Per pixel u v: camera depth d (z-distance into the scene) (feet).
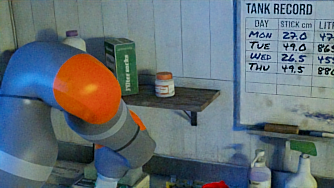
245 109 5.966
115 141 4.035
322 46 5.397
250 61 5.753
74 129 3.844
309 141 5.845
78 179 6.495
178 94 5.948
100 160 4.547
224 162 6.358
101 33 6.431
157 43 6.178
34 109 3.341
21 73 3.295
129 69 5.915
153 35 6.164
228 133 6.206
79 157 7.165
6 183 3.193
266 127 5.798
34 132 3.264
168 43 6.123
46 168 3.308
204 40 5.934
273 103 5.811
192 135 6.407
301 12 5.365
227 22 5.758
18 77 3.304
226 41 5.835
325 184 5.891
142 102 5.753
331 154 5.795
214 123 6.234
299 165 5.593
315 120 5.688
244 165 6.265
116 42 5.869
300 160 5.564
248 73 5.808
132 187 5.938
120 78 5.901
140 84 6.404
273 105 5.819
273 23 5.515
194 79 6.144
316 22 5.340
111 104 3.348
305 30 5.410
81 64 3.205
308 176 5.593
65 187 6.498
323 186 5.909
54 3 6.552
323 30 5.339
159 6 6.011
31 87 3.276
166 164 6.643
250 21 5.604
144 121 6.612
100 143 4.024
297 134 5.708
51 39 6.754
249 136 6.112
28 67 3.273
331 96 5.532
